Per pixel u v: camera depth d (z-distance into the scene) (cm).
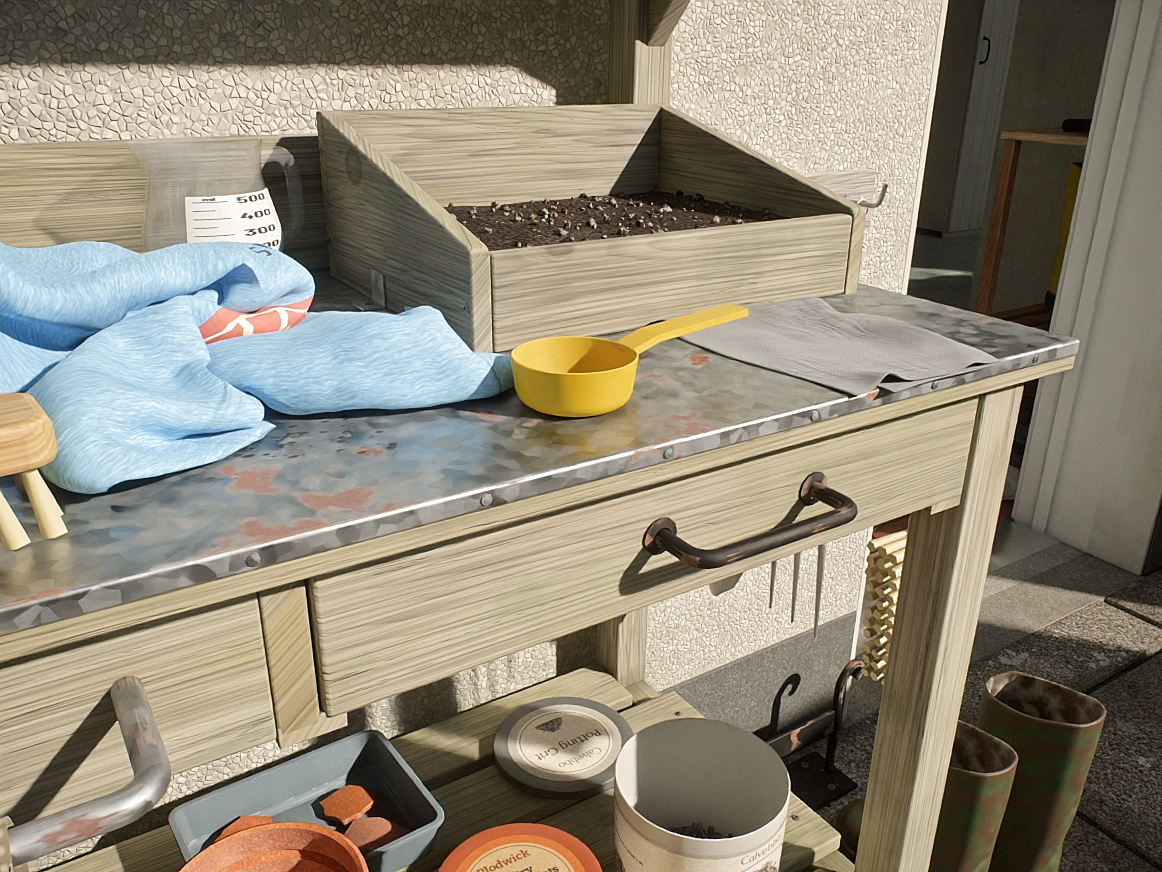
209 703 40.3
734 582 103.4
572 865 72.2
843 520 53.3
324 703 43.5
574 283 60.9
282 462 43.6
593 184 88.4
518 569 46.8
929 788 78.1
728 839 73.8
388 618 43.6
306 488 41.0
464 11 84.6
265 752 98.5
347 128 71.2
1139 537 201.8
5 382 44.6
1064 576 203.2
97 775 38.6
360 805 92.4
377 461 43.8
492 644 47.5
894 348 60.8
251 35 75.9
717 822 90.7
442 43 84.4
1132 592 197.8
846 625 148.5
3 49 67.5
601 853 89.2
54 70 69.5
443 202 80.9
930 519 69.8
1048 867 109.2
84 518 38.2
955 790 95.3
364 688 44.1
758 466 54.0
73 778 38.1
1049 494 216.2
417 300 64.3
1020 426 262.5
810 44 107.2
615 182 89.6
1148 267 189.3
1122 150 187.9
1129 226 190.8
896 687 76.0
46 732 36.8
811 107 110.3
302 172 77.6
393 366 47.5
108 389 40.9
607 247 61.3
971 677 170.0
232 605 39.4
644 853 76.9
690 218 78.1
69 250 56.4
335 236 75.8
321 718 43.6
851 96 113.2
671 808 90.6
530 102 90.9
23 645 33.0
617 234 71.0
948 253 532.1
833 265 73.3
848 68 111.5
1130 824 137.7
